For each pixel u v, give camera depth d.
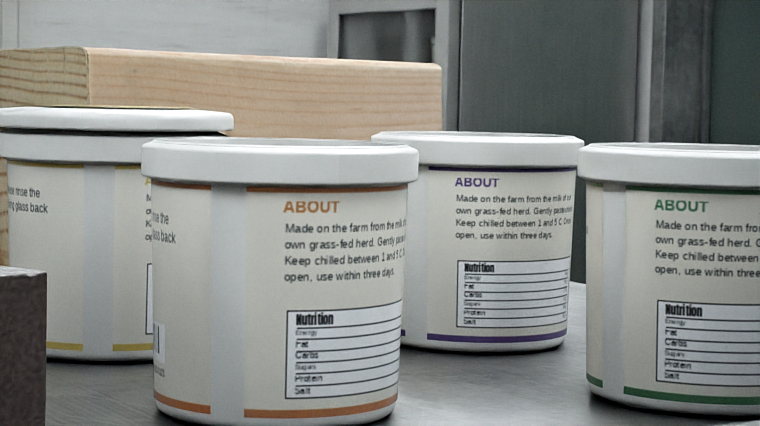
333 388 0.376
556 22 4.209
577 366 0.478
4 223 0.563
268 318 0.371
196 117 0.466
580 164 0.426
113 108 0.510
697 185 0.397
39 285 0.343
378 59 4.601
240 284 0.371
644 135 4.354
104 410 0.399
